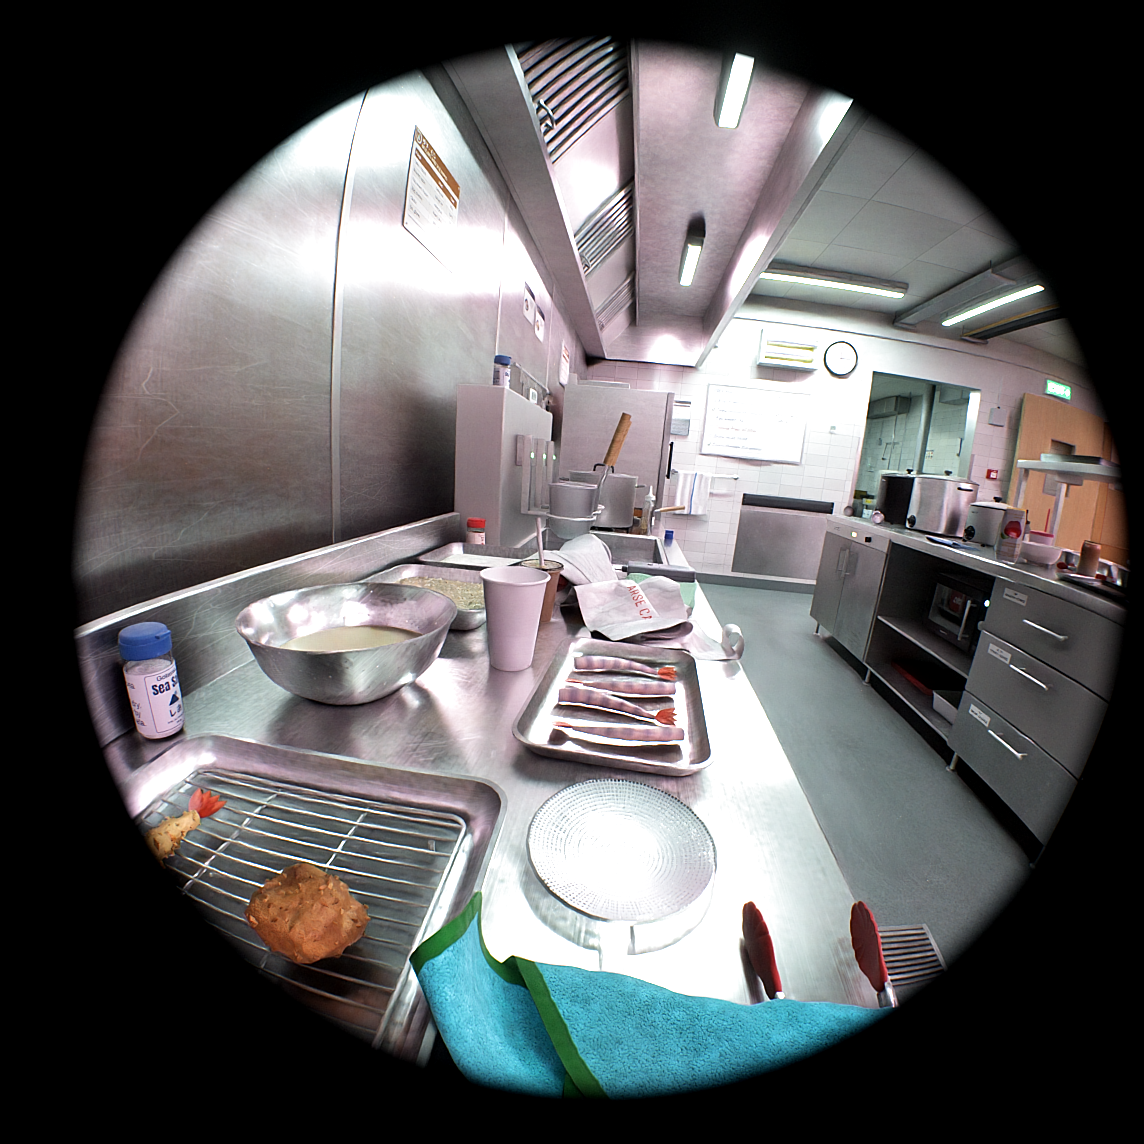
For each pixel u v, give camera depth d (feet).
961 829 4.420
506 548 3.430
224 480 1.773
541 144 3.888
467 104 3.252
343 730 1.277
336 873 0.811
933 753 5.901
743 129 4.927
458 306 3.925
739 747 1.386
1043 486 12.373
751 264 6.834
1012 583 4.640
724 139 5.193
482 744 1.294
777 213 5.395
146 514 1.420
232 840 0.774
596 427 8.260
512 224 5.027
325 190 2.019
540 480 4.475
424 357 3.442
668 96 4.491
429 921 0.701
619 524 5.952
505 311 5.246
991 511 6.531
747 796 1.166
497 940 0.733
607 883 0.869
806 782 5.237
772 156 5.391
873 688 7.879
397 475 3.268
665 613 2.390
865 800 4.935
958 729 5.233
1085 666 3.499
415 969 0.538
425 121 2.756
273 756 1.012
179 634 1.270
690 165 5.877
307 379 2.202
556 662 1.763
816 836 1.031
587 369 13.339
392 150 2.487
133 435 1.316
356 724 1.315
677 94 4.435
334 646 1.568
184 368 1.485
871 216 7.591
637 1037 0.534
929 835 4.360
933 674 7.337
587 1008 0.574
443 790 1.000
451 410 4.087
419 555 2.972
